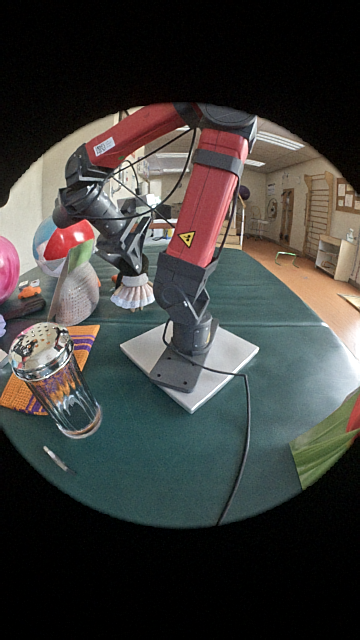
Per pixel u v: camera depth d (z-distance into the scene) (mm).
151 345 347
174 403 259
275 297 582
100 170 239
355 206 2018
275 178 4985
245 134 132
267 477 149
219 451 191
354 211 2090
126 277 415
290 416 223
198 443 202
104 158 201
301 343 370
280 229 5387
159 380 264
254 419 230
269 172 5261
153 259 954
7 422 169
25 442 155
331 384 259
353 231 2194
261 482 144
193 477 161
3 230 794
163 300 267
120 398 260
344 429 128
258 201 6285
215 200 196
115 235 328
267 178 5590
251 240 5754
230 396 268
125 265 396
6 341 340
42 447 160
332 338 379
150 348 340
